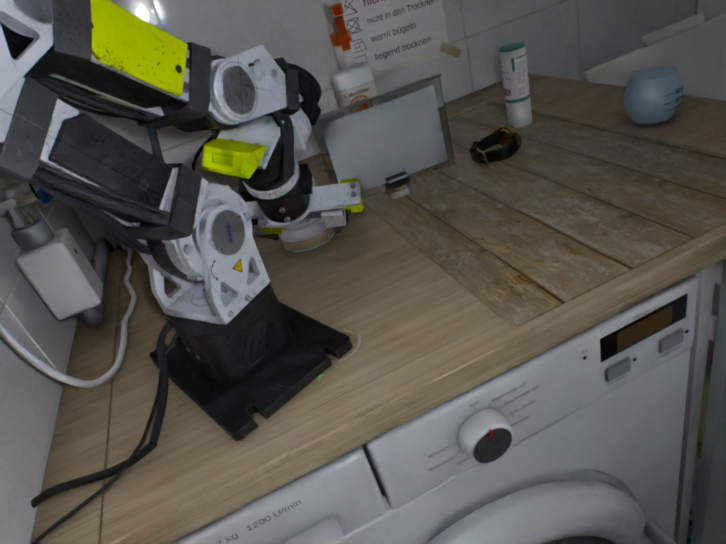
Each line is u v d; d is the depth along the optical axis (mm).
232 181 926
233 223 416
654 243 467
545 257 494
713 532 780
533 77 988
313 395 424
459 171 714
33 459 432
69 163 314
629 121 703
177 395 472
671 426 638
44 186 308
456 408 478
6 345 470
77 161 318
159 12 782
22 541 374
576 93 851
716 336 587
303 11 852
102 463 424
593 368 526
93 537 364
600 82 915
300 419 405
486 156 697
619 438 607
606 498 590
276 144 457
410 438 473
